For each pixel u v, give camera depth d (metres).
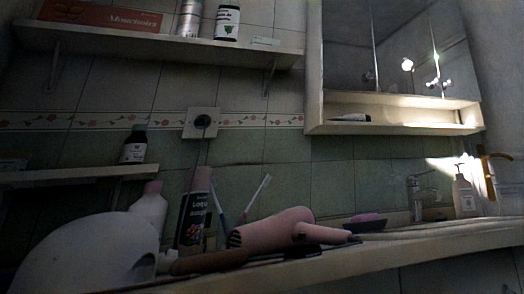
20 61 0.938
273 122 1.159
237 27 1.139
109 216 0.646
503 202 1.496
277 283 0.578
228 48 1.055
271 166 1.100
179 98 1.063
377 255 0.668
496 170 1.546
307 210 0.886
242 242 0.752
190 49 1.036
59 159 0.891
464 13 1.951
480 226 0.830
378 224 1.049
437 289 0.735
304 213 0.873
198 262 0.633
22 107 0.902
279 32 1.314
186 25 1.075
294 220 0.843
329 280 0.614
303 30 1.368
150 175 0.900
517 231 0.849
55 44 0.932
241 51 1.083
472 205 1.251
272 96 1.195
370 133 1.292
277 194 1.076
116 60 1.033
